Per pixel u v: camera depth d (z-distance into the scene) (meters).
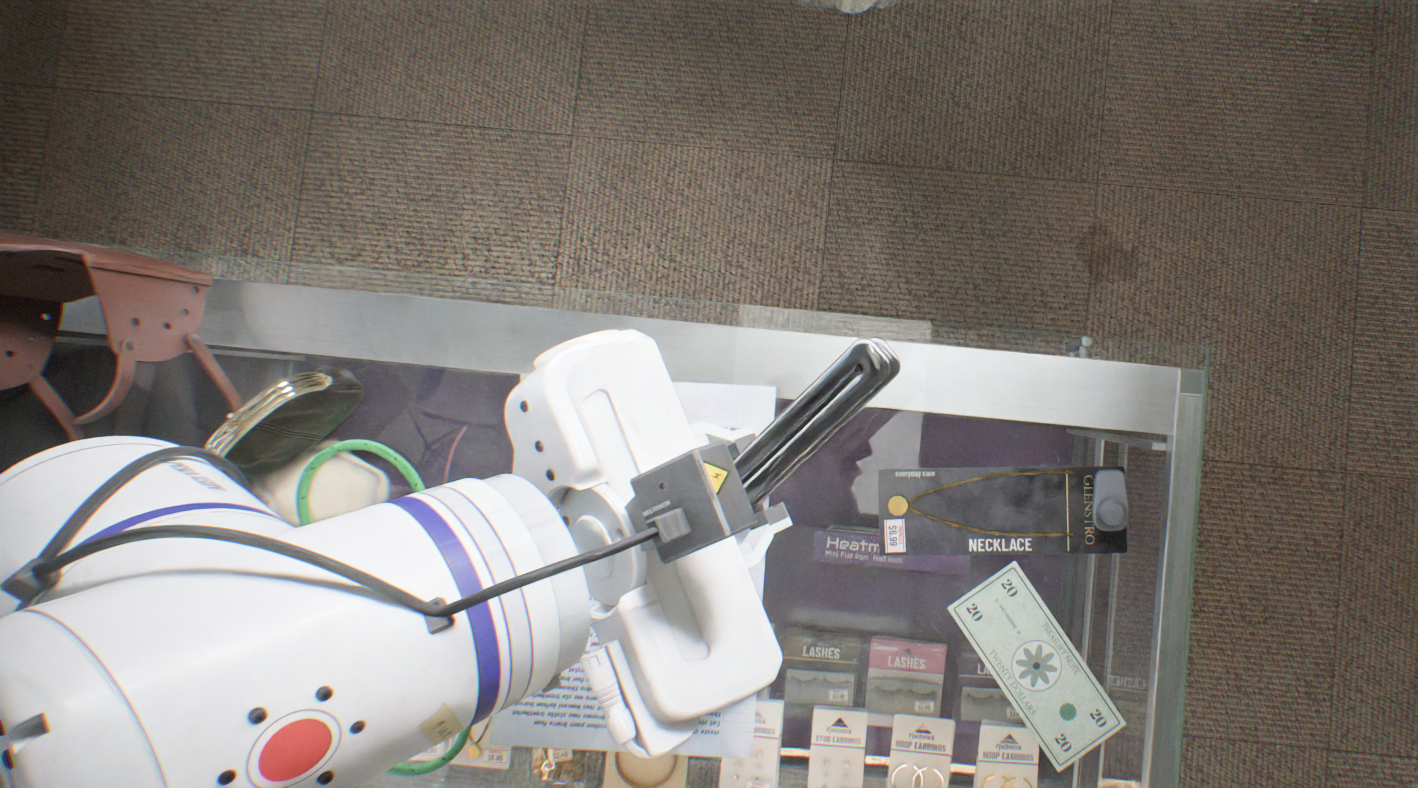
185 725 0.267
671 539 0.376
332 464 0.716
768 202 1.664
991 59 1.683
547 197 1.665
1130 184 1.667
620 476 0.436
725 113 1.676
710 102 1.678
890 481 0.715
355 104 1.677
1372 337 1.648
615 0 1.691
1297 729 1.599
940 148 1.671
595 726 0.703
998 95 1.678
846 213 1.662
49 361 0.717
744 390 0.721
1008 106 1.677
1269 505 1.627
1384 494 1.628
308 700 0.292
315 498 0.714
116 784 0.254
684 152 1.671
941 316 1.650
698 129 1.674
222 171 1.667
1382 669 1.607
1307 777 1.594
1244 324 1.650
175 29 1.686
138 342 0.640
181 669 0.272
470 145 1.671
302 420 0.669
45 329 0.695
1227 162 1.670
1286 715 1.601
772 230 1.661
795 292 1.653
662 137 1.673
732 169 1.669
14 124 1.673
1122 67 1.682
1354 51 1.685
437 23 1.688
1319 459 1.633
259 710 0.280
